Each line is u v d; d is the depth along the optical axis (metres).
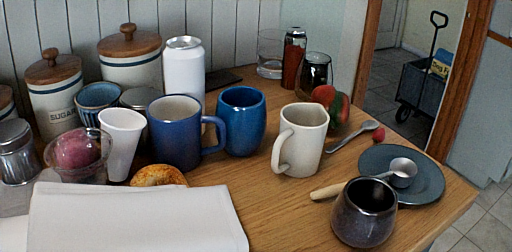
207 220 0.379
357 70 1.153
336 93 0.643
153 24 0.714
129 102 0.538
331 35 1.019
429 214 0.485
